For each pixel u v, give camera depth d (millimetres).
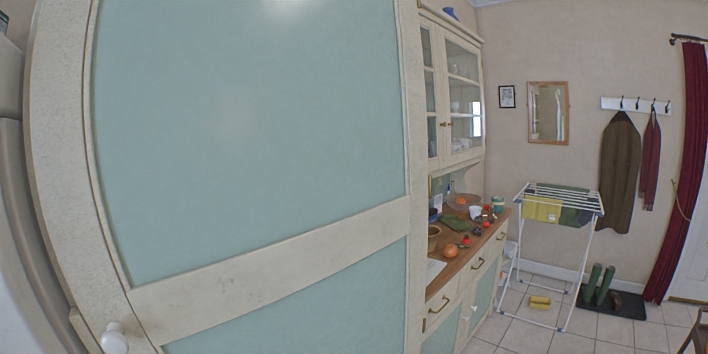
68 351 114
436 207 1517
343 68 351
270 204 300
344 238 380
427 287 830
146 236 200
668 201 1055
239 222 274
